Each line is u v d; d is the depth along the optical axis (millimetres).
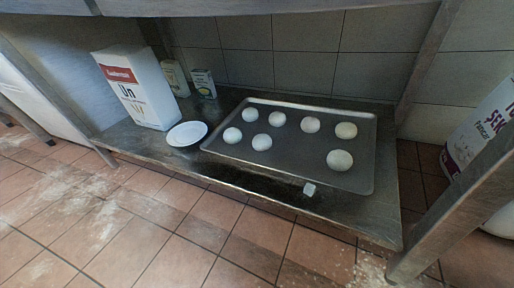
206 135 846
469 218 329
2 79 888
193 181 920
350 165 609
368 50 816
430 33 666
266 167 646
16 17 751
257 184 623
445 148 813
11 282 697
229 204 808
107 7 344
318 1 214
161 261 677
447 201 343
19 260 746
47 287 669
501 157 260
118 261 695
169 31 1171
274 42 950
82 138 1004
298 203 560
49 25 818
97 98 998
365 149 686
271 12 239
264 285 596
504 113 598
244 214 768
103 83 1007
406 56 781
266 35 946
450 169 768
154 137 873
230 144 780
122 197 896
